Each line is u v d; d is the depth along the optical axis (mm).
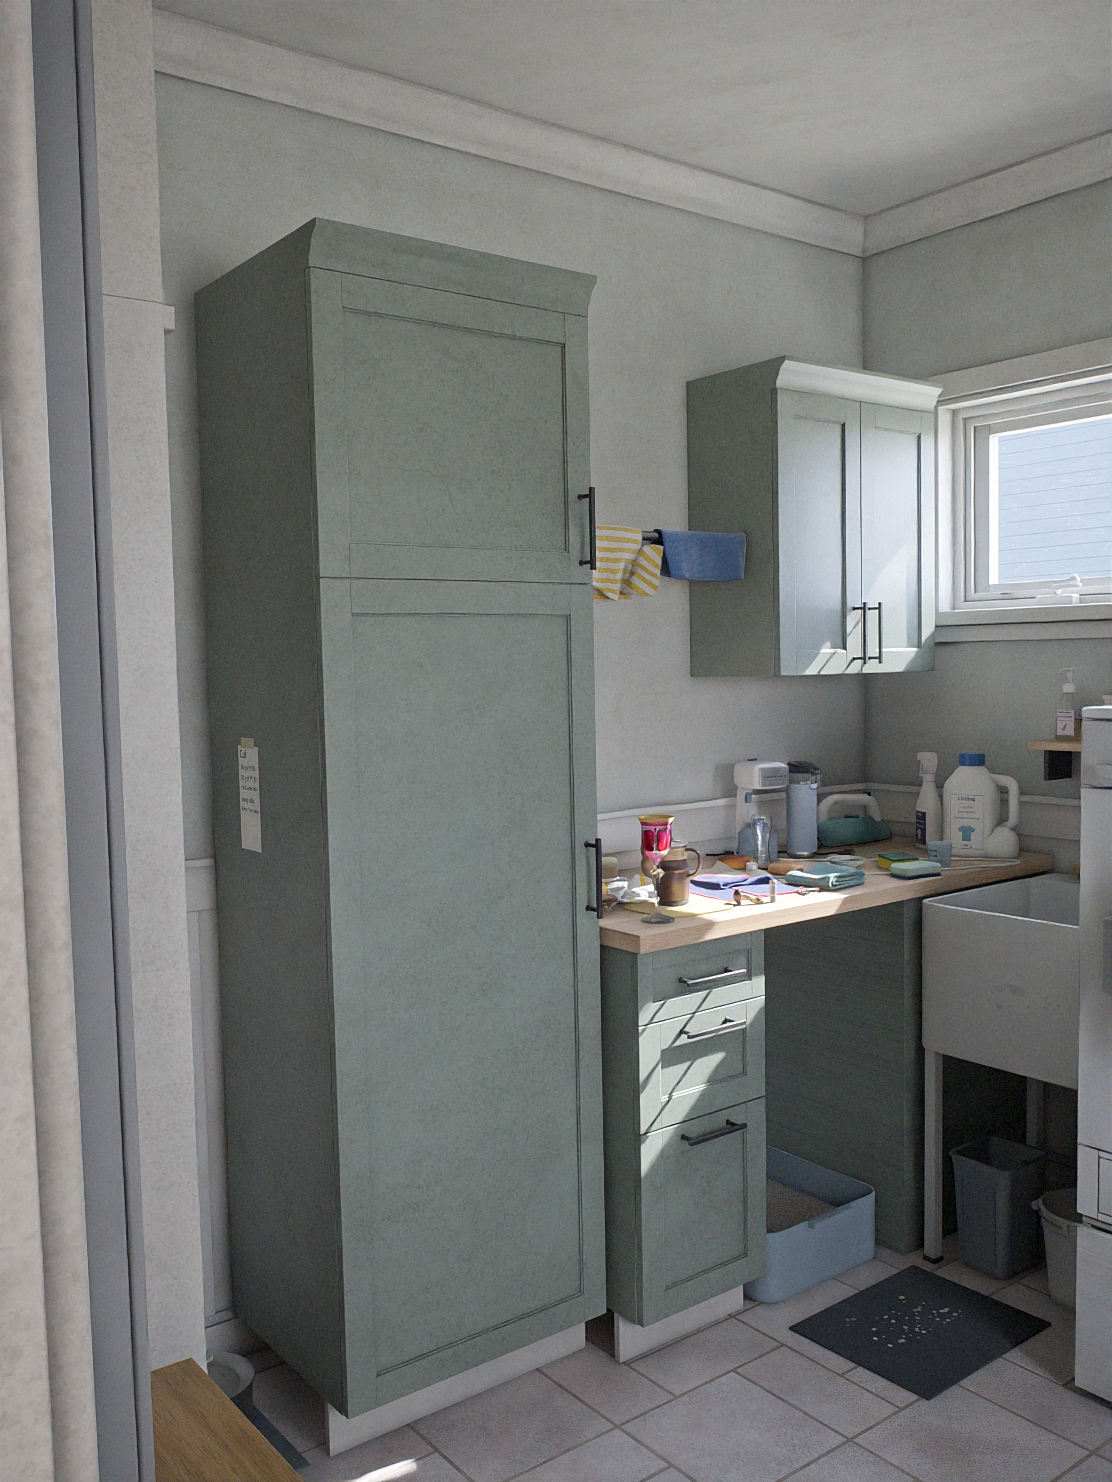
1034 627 3374
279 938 2392
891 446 3396
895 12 2495
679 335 3345
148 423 1009
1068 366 3254
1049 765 3264
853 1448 2345
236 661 2475
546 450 2472
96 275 500
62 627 492
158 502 1017
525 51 2628
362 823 2263
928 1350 2660
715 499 3302
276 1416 2483
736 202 3399
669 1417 2455
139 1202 525
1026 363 3347
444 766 2361
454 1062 2401
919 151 3195
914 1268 3018
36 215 276
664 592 3350
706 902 2814
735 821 3528
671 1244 2630
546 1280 2557
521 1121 2502
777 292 3558
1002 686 3479
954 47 2644
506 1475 2289
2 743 251
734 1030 2709
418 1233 2369
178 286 2537
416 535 2305
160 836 1029
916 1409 2462
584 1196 2597
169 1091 1042
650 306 3281
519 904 2478
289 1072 2392
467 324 2342
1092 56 2694
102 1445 514
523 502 2444
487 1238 2464
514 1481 2271
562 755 2526
